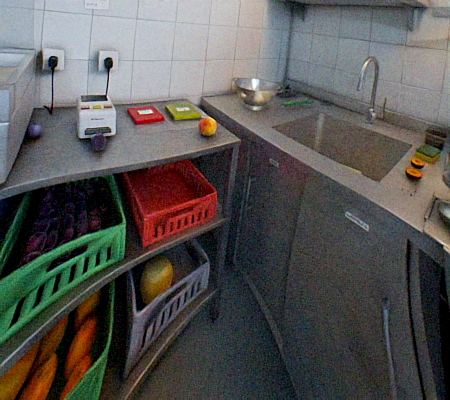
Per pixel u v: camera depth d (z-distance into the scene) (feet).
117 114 3.163
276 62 5.593
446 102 3.077
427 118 3.254
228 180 2.882
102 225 2.380
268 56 5.426
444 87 3.132
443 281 2.517
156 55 3.896
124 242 2.106
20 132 1.872
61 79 3.038
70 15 3.106
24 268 1.672
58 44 3.015
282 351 2.452
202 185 3.124
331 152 3.835
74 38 3.145
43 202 2.358
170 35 4.034
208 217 2.776
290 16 5.819
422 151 2.497
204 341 2.670
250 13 5.062
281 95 4.921
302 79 5.384
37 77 2.846
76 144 2.236
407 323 1.623
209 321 2.806
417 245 1.525
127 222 2.547
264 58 5.364
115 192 2.573
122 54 3.565
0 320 1.651
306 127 3.920
